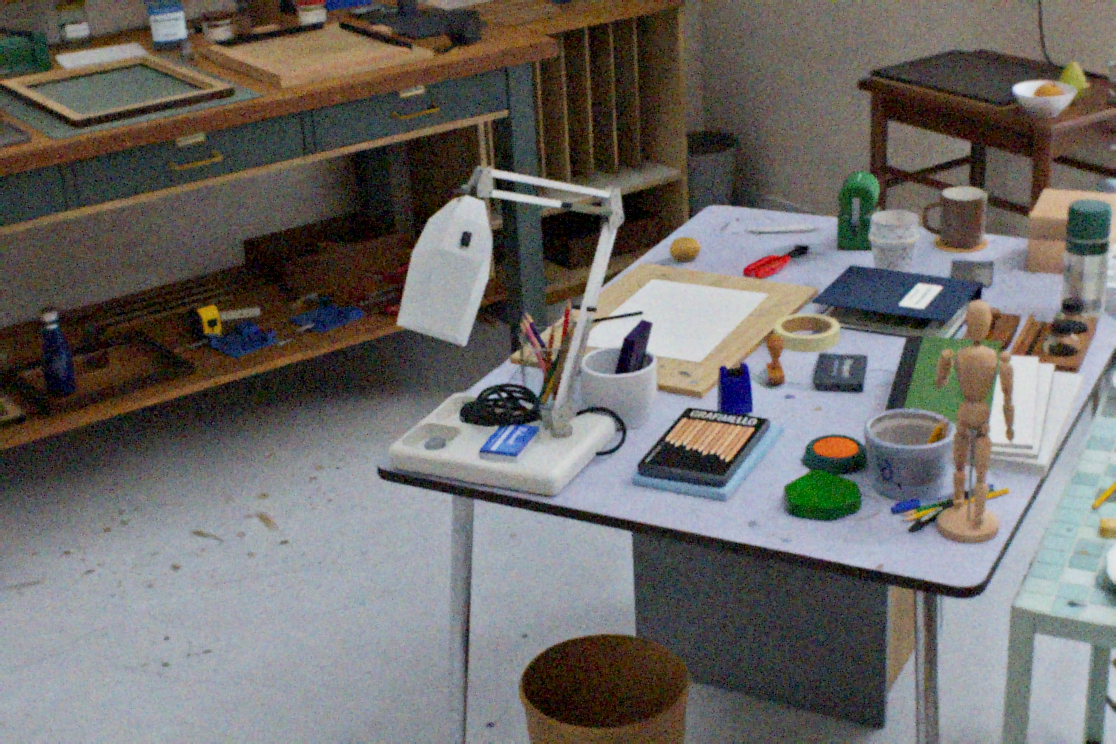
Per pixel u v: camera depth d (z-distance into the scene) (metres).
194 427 4.269
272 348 4.037
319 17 4.250
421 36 4.046
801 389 2.521
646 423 2.444
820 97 5.022
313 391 4.432
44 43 3.920
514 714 3.079
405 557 3.618
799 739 2.967
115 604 3.506
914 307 2.685
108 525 3.820
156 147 3.549
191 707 3.154
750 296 2.833
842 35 4.875
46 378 3.823
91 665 3.301
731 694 3.100
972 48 4.486
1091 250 2.625
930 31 4.592
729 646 3.070
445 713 3.094
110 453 4.158
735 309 2.784
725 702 3.079
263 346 4.043
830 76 4.962
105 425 4.309
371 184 4.741
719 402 2.430
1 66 4.001
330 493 3.904
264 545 3.699
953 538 2.094
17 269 4.354
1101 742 2.903
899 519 2.151
